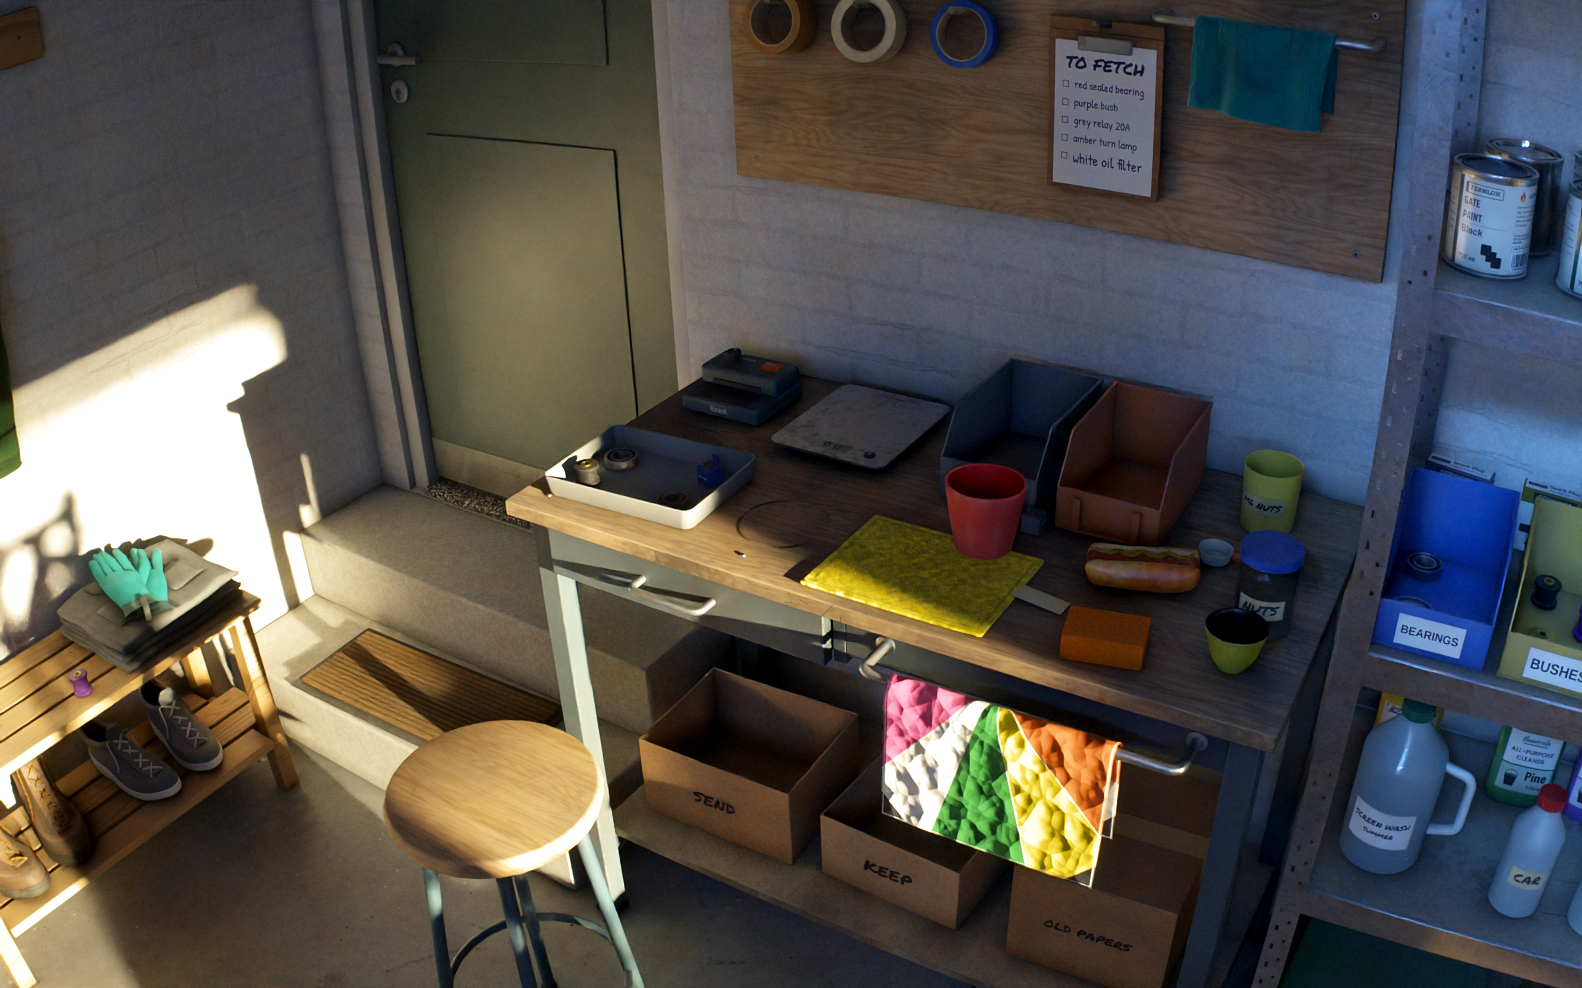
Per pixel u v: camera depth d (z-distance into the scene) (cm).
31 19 202.6
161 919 231.5
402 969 223.8
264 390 278.2
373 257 284.4
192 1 234.9
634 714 253.9
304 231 277.2
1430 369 170.9
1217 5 165.1
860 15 194.8
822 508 190.2
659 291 249.5
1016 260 201.4
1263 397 188.4
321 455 297.3
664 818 232.6
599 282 256.2
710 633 262.3
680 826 230.7
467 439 298.7
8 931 206.8
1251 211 175.5
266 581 290.4
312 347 287.5
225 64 246.7
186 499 265.7
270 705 257.9
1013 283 203.4
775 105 210.0
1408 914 158.1
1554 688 136.2
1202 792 202.7
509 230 263.5
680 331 246.8
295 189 271.9
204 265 256.0
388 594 284.6
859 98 201.4
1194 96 165.1
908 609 166.3
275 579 292.7
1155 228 184.7
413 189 274.6
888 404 214.4
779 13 202.0
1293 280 178.3
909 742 165.2
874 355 223.3
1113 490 190.9
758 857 223.3
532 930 207.5
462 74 252.9
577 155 245.4
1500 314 121.6
